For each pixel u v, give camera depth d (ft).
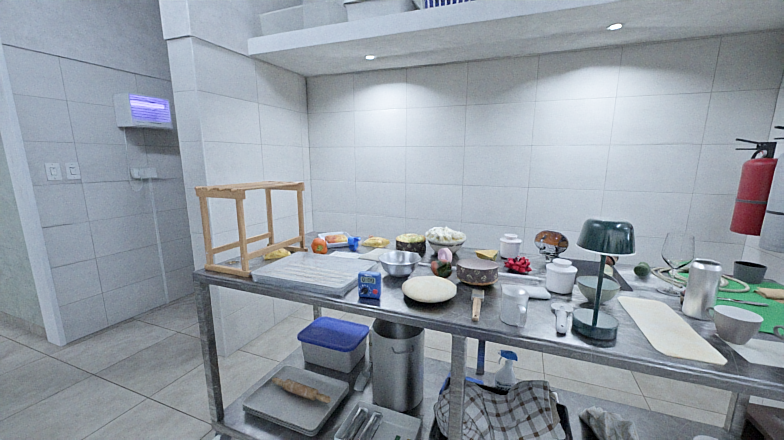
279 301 8.347
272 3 7.325
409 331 5.281
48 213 6.932
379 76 7.907
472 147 7.397
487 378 5.452
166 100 8.450
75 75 7.175
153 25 8.539
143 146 8.562
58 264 7.146
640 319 2.949
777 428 4.079
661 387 6.095
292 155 8.394
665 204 6.256
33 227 6.737
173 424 5.171
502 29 5.386
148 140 8.666
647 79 6.015
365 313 3.238
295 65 7.567
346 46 6.258
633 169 6.345
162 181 9.082
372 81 7.996
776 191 4.385
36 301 7.482
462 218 7.781
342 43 6.096
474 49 6.376
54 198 7.003
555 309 3.156
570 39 5.810
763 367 2.290
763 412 4.337
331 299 3.365
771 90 5.436
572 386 6.105
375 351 4.704
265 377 5.436
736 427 4.325
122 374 6.349
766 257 5.384
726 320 2.548
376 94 8.018
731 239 5.983
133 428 5.089
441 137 7.617
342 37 5.974
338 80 8.330
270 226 5.140
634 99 6.140
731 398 4.369
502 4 4.928
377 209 8.584
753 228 5.062
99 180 7.726
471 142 7.385
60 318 7.211
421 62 7.259
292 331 7.970
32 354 6.968
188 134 6.115
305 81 8.658
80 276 7.524
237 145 6.762
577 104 6.494
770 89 5.440
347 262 4.455
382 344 4.554
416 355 4.622
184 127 6.121
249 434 4.314
